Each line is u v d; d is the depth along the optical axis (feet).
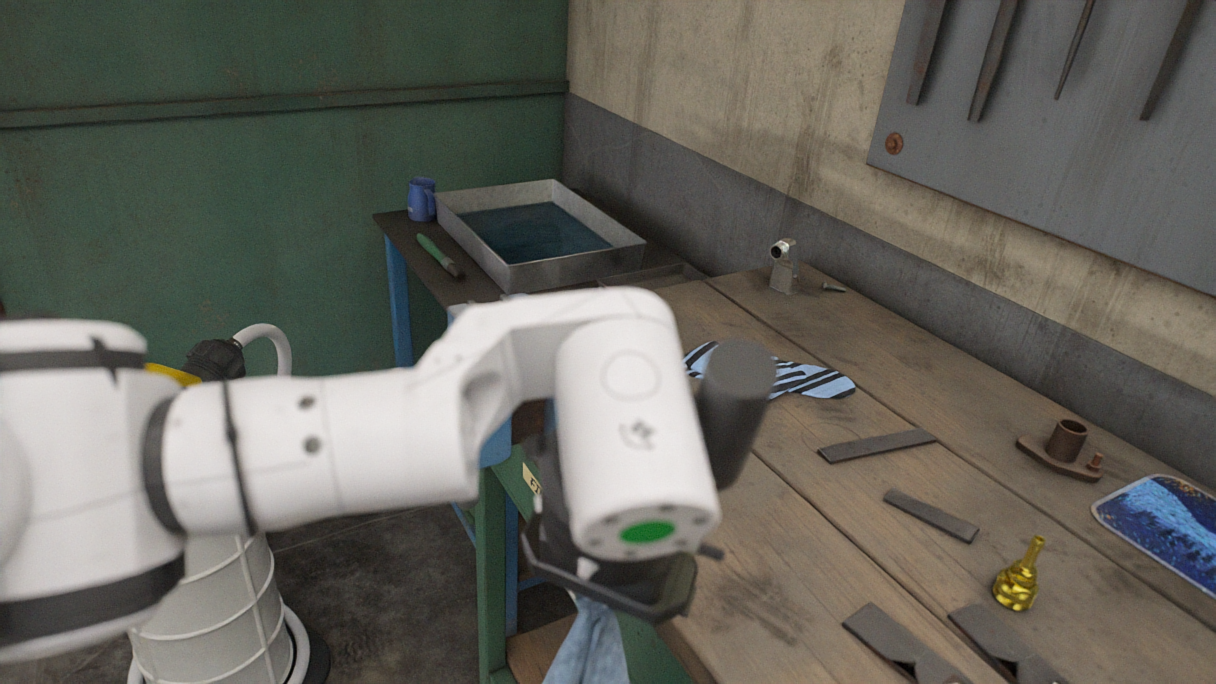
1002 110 3.237
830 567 2.383
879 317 3.889
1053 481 2.810
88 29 4.952
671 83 5.365
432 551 6.131
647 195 5.929
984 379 3.413
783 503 2.629
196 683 4.350
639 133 5.853
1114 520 2.632
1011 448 2.974
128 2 4.985
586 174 6.733
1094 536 2.566
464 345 1.179
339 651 5.287
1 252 5.303
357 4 5.638
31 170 5.163
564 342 1.233
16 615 0.949
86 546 0.997
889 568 2.393
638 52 5.646
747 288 4.107
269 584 4.552
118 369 1.068
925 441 2.956
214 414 1.103
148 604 1.070
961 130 3.421
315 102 5.753
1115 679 2.080
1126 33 2.773
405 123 6.221
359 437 1.100
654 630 2.454
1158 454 3.026
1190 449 2.922
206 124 5.535
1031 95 3.117
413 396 1.126
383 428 1.103
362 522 6.371
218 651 4.312
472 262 5.314
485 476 3.830
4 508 0.905
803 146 4.376
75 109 5.063
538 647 4.702
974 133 3.369
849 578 2.347
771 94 4.519
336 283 6.587
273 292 6.359
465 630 5.491
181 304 6.049
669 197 5.670
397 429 1.103
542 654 4.660
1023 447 2.950
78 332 1.024
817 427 3.029
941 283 3.749
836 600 2.270
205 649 4.260
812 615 2.216
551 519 1.367
